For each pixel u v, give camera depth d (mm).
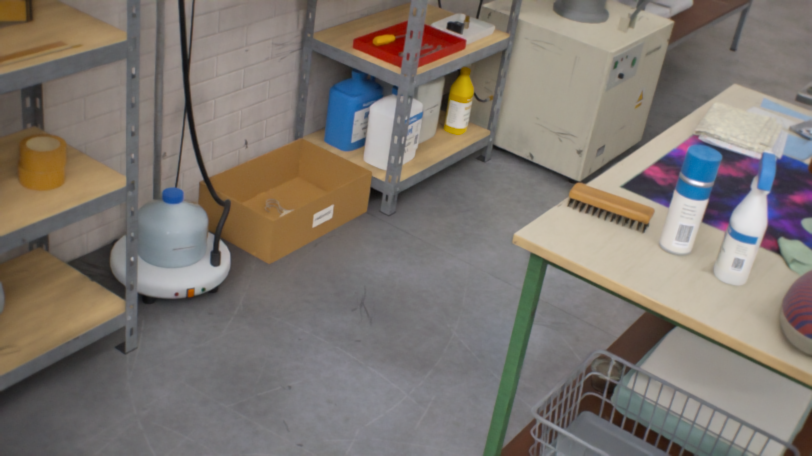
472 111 4224
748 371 2671
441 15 3981
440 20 3843
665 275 1987
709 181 1977
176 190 3041
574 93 3921
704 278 1997
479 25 3914
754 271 2046
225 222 3371
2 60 2206
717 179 2376
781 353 1817
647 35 3997
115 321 2760
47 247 2961
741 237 1937
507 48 3898
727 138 2520
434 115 3928
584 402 2621
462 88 3947
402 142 3683
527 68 4004
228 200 3117
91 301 2795
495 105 4148
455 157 3919
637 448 2492
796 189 2389
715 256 2076
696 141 2544
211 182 3426
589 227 2106
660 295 1924
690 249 2060
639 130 4380
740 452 2413
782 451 2457
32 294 2785
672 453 2501
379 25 3796
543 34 3912
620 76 3897
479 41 3797
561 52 3894
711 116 2598
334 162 3686
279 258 3348
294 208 3624
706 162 1953
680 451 2512
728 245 1961
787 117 2762
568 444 2472
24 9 2376
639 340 2885
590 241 2058
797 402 2596
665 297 1920
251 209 3275
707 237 2138
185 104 3217
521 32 3965
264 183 3667
